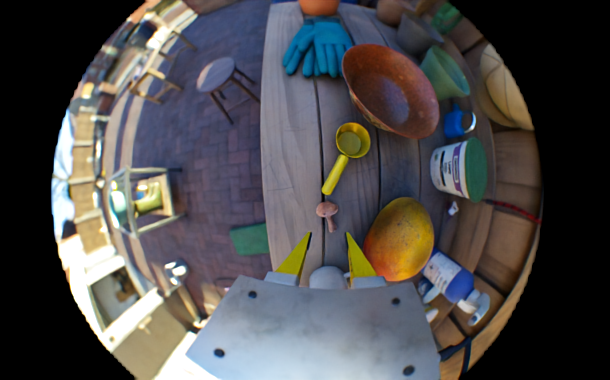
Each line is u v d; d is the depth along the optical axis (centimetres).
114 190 48.6
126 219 50.6
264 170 24.6
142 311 81.0
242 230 110.0
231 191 109.5
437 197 22.4
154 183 89.1
